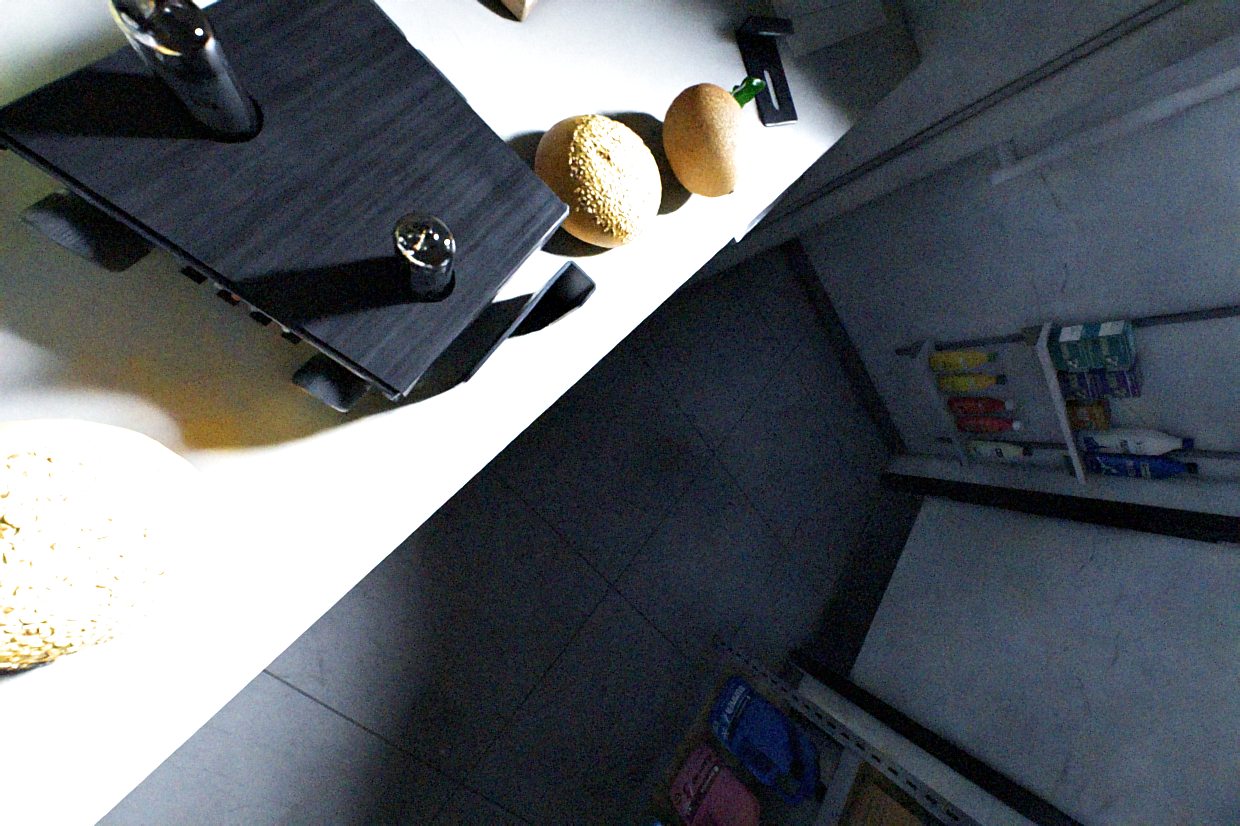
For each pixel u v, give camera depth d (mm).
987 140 504
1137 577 1258
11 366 123
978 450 1654
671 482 1353
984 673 1298
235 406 150
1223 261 963
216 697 144
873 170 610
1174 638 1120
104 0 136
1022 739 1143
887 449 2108
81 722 128
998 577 1477
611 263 238
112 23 137
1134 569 1276
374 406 173
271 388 155
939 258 1356
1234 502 1215
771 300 1659
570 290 192
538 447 1114
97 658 130
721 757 1198
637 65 253
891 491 2032
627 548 1253
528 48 215
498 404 200
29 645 105
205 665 143
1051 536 1477
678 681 1338
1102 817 973
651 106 258
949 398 1611
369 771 885
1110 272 1105
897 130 555
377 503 172
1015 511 1615
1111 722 1073
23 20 127
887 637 1542
